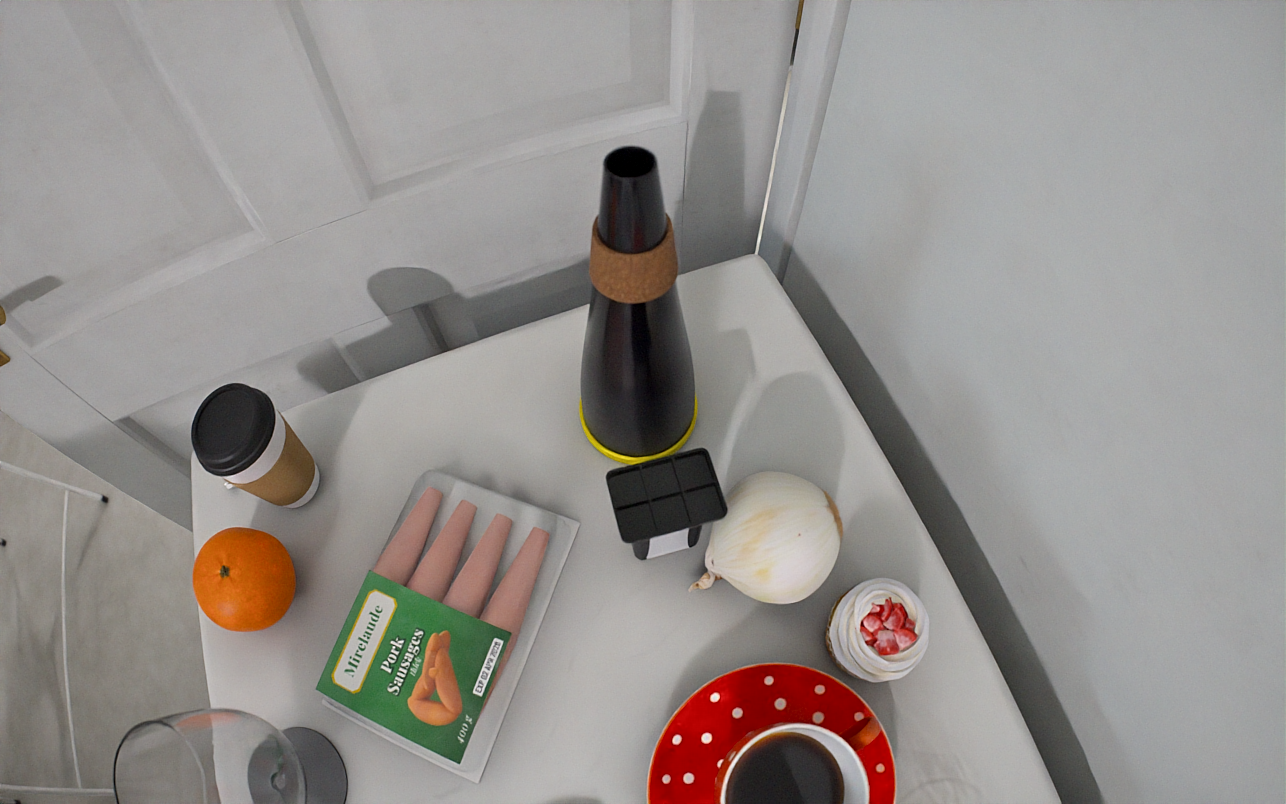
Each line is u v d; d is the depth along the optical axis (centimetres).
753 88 53.8
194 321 50.5
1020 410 40.2
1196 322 24.3
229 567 34.6
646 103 52.7
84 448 56.0
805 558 34.2
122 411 54.7
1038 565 42.1
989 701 35.9
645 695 37.2
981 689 36.4
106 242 39.7
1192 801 27.4
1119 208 27.0
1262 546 22.3
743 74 52.0
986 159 35.5
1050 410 37.1
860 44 42.8
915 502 58.3
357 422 47.2
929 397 51.0
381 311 60.4
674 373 38.2
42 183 32.5
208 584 33.9
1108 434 32.5
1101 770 37.5
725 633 39.2
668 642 38.9
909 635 33.5
